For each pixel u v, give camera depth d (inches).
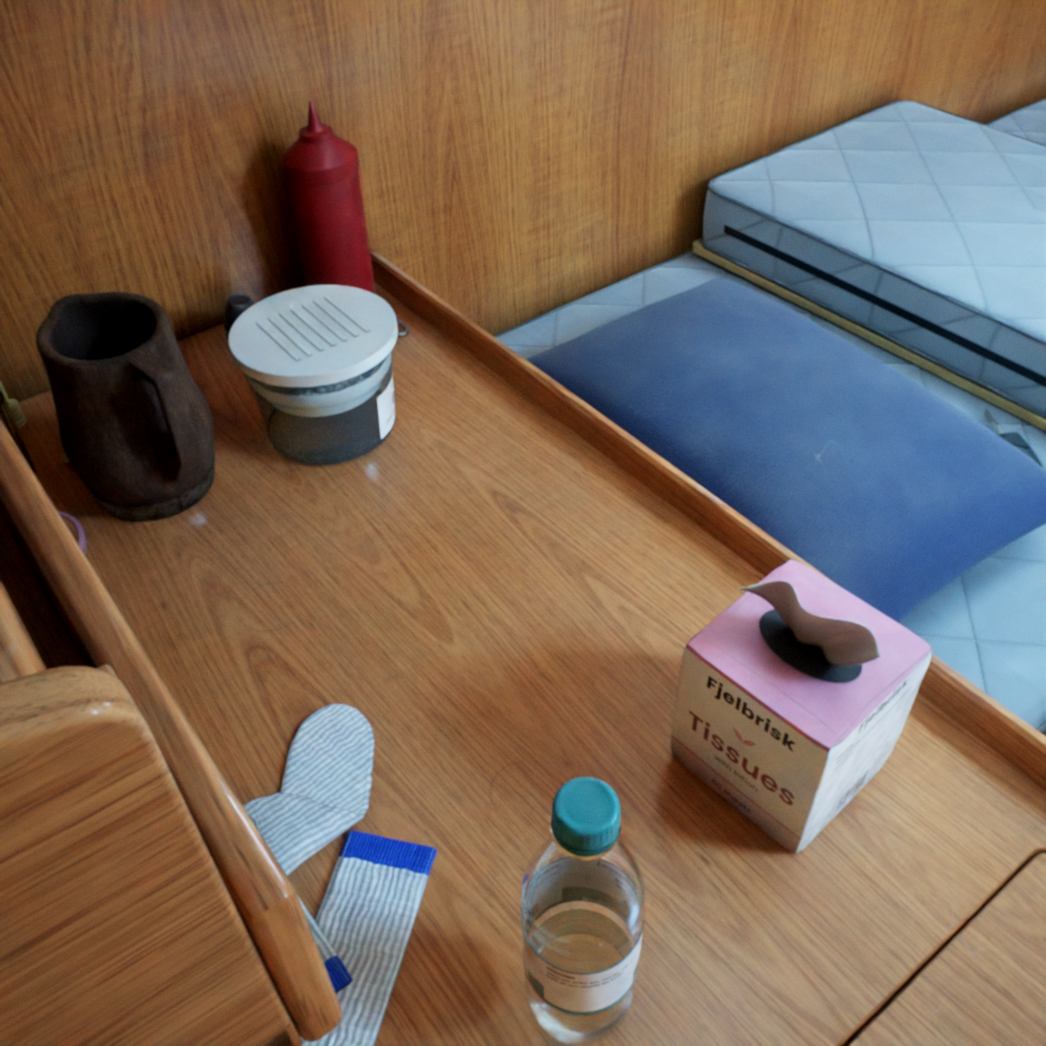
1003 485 40.00
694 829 26.79
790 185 58.03
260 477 37.78
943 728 28.88
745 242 57.98
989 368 49.22
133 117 38.64
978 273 50.40
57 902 6.27
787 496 38.83
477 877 25.95
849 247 52.98
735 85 58.26
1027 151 60.89
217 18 38.55
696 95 56.76
